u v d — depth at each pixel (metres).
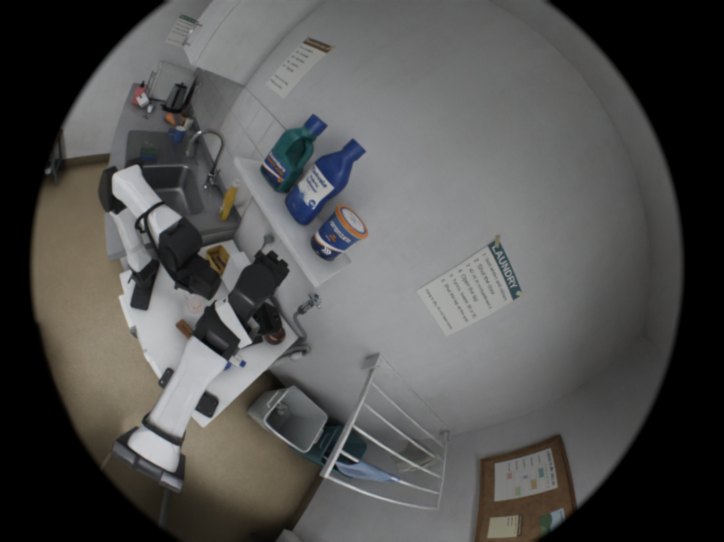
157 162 0.427
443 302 0.500
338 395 0.888
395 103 0.369
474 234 0.413
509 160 0.309
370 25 0.254
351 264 0.582
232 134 0.601
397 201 0.468
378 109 0.392
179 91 0.444
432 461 0.491
